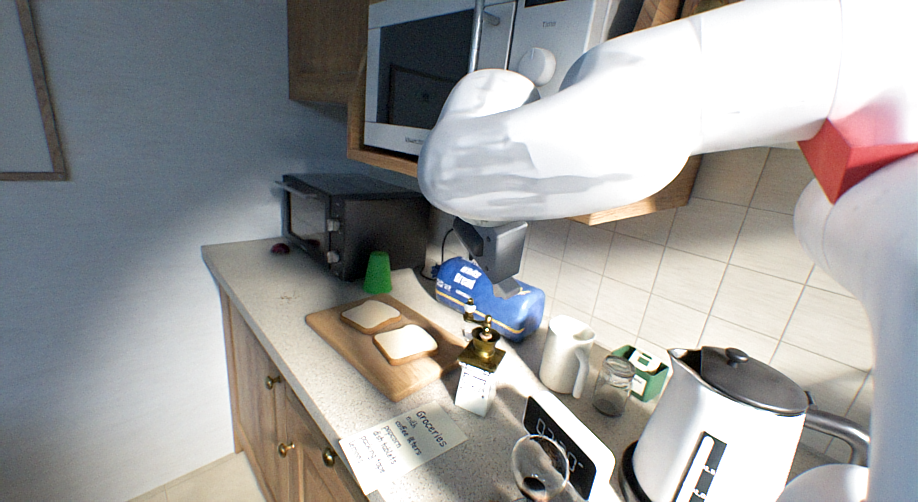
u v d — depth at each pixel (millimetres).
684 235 713
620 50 202
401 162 670
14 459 1017
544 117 193
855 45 156
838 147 161
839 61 161
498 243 330
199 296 1218
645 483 471
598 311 864
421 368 678
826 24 159
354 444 525
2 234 879
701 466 413
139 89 968
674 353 476
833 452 599
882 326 118
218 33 1047
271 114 1204
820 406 603
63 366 1030
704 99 188
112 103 941
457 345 764
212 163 1131
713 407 405
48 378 1016
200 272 1199
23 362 971
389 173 1413
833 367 586
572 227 884
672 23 203
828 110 171
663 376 696
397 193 1105
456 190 238
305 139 1304
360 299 909
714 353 460
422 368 678
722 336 690
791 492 239
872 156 149
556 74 437
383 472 488
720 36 181
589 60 212
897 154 145
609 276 833
